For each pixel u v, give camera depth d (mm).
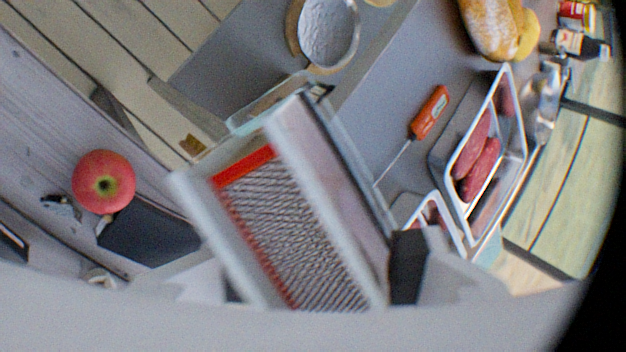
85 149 433
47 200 423
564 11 666
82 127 426
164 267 95
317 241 88
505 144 672
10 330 60
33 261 445
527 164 672
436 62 538
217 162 108
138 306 68
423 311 53
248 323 60
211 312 65
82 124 425
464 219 578
